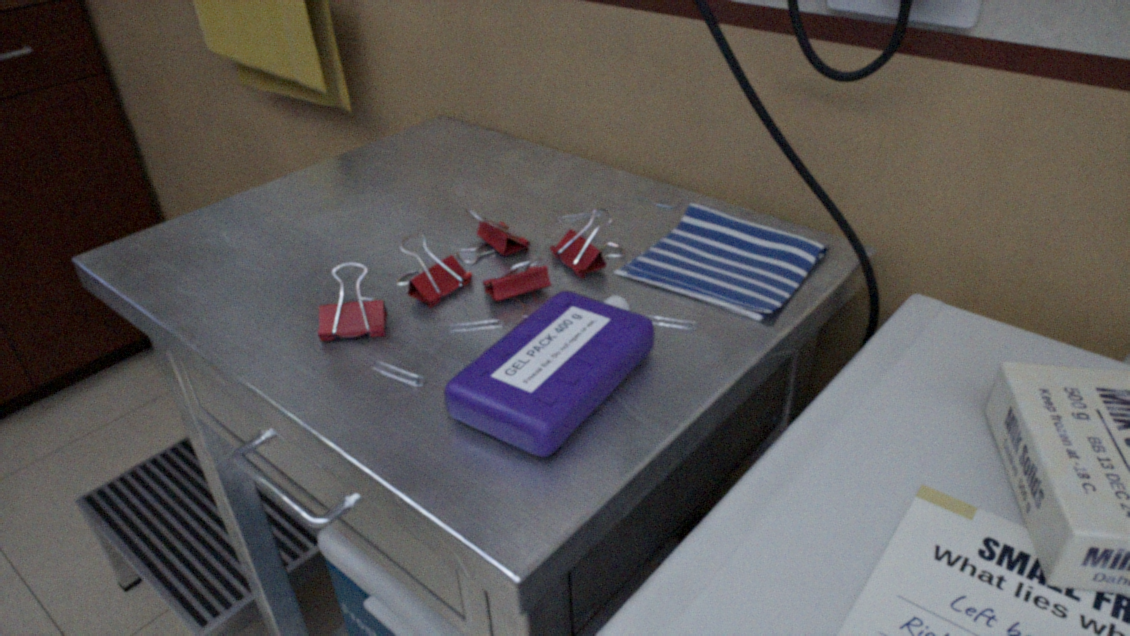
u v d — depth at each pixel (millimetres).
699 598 451
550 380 545
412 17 1048
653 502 645
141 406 1937
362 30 1130
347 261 758
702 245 746
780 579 460
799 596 450
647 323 602
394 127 1184
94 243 1871
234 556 1261
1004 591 446
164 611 1455
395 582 930
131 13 1593
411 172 922
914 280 751
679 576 462
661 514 666
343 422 569
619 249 759
